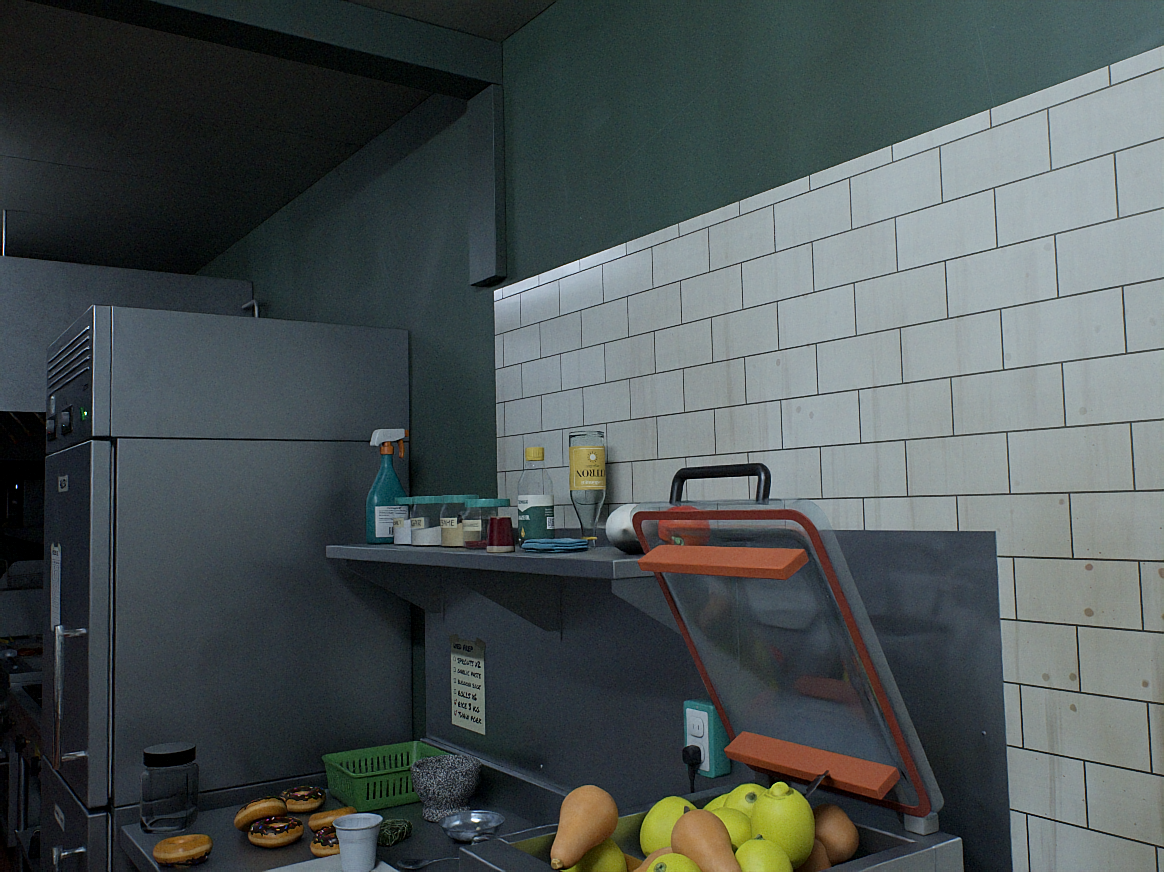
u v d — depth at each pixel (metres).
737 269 1.679
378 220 2.872
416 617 2.625
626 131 1.934
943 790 1.339
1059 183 1.226
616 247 1.953
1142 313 1.143
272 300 3.614
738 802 1.285
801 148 1.568
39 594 5.878
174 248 4.056
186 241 3.956
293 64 2.414
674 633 1.788
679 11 1.813
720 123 1.720
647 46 1.887
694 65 1.777
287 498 2.479
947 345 1.349
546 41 2.171
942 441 1.353
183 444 2.353
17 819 4.421
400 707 2.604
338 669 2.520
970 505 1.316
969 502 1.318
